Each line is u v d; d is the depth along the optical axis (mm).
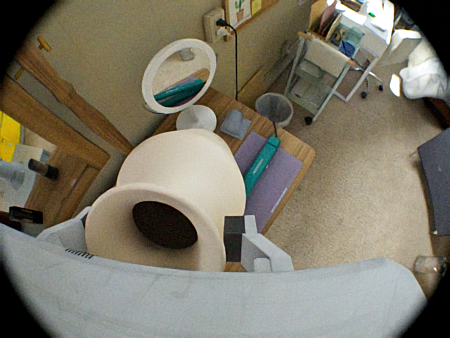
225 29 592
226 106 704
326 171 1470
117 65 413
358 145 1513
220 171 140
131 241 109
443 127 1543
